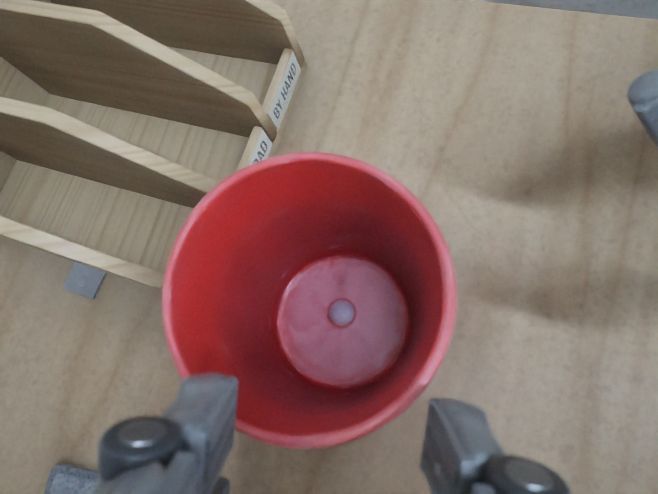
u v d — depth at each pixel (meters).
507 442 0.231
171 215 0.296
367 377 0.245
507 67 0.283
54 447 0.280
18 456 0.283
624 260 0.241
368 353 0.248
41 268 0.316
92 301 0.301
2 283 0.319
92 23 0.227
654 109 0.147
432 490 0.112
